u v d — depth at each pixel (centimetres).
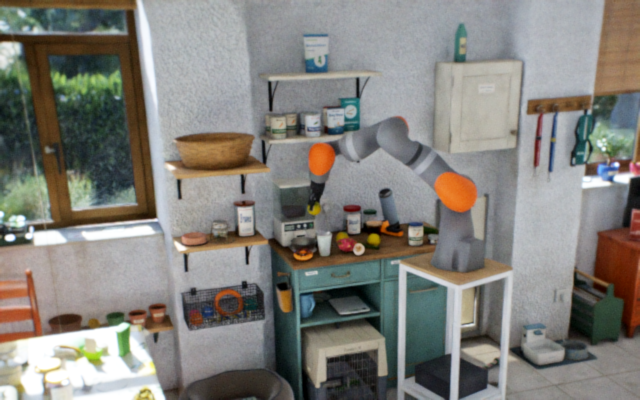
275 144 413.7
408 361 430.1
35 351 304.4
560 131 445.7
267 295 439.5
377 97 425.5
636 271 476.9
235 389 408.1
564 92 438.5
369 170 437.4
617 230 506.0
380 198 428.7
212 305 404.1
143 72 394.1
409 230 410.7
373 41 415.0
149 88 381.8
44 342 312.2
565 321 491.3
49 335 397.6
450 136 423.9
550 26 422.6
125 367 289.6
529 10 417.8
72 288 400.7
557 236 468.4
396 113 432.3
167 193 378.5
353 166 433.3
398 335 422.4
